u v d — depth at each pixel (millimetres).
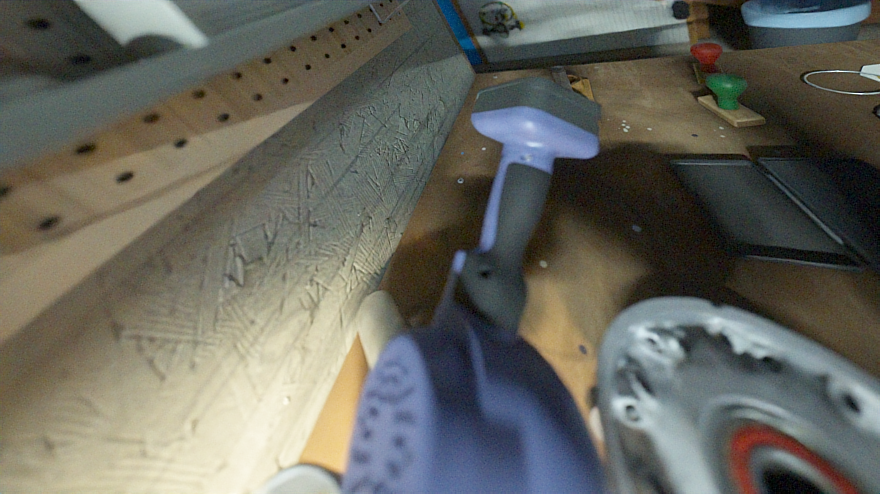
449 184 346
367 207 277
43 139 58
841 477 86
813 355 107
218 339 162
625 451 106
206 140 164
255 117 190
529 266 233
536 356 119
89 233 120
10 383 110
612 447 102
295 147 233
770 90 322
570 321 193
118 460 125
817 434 92
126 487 125
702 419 102
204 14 107
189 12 103
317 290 216
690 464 98
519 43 2000
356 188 272
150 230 152
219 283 170
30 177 112
